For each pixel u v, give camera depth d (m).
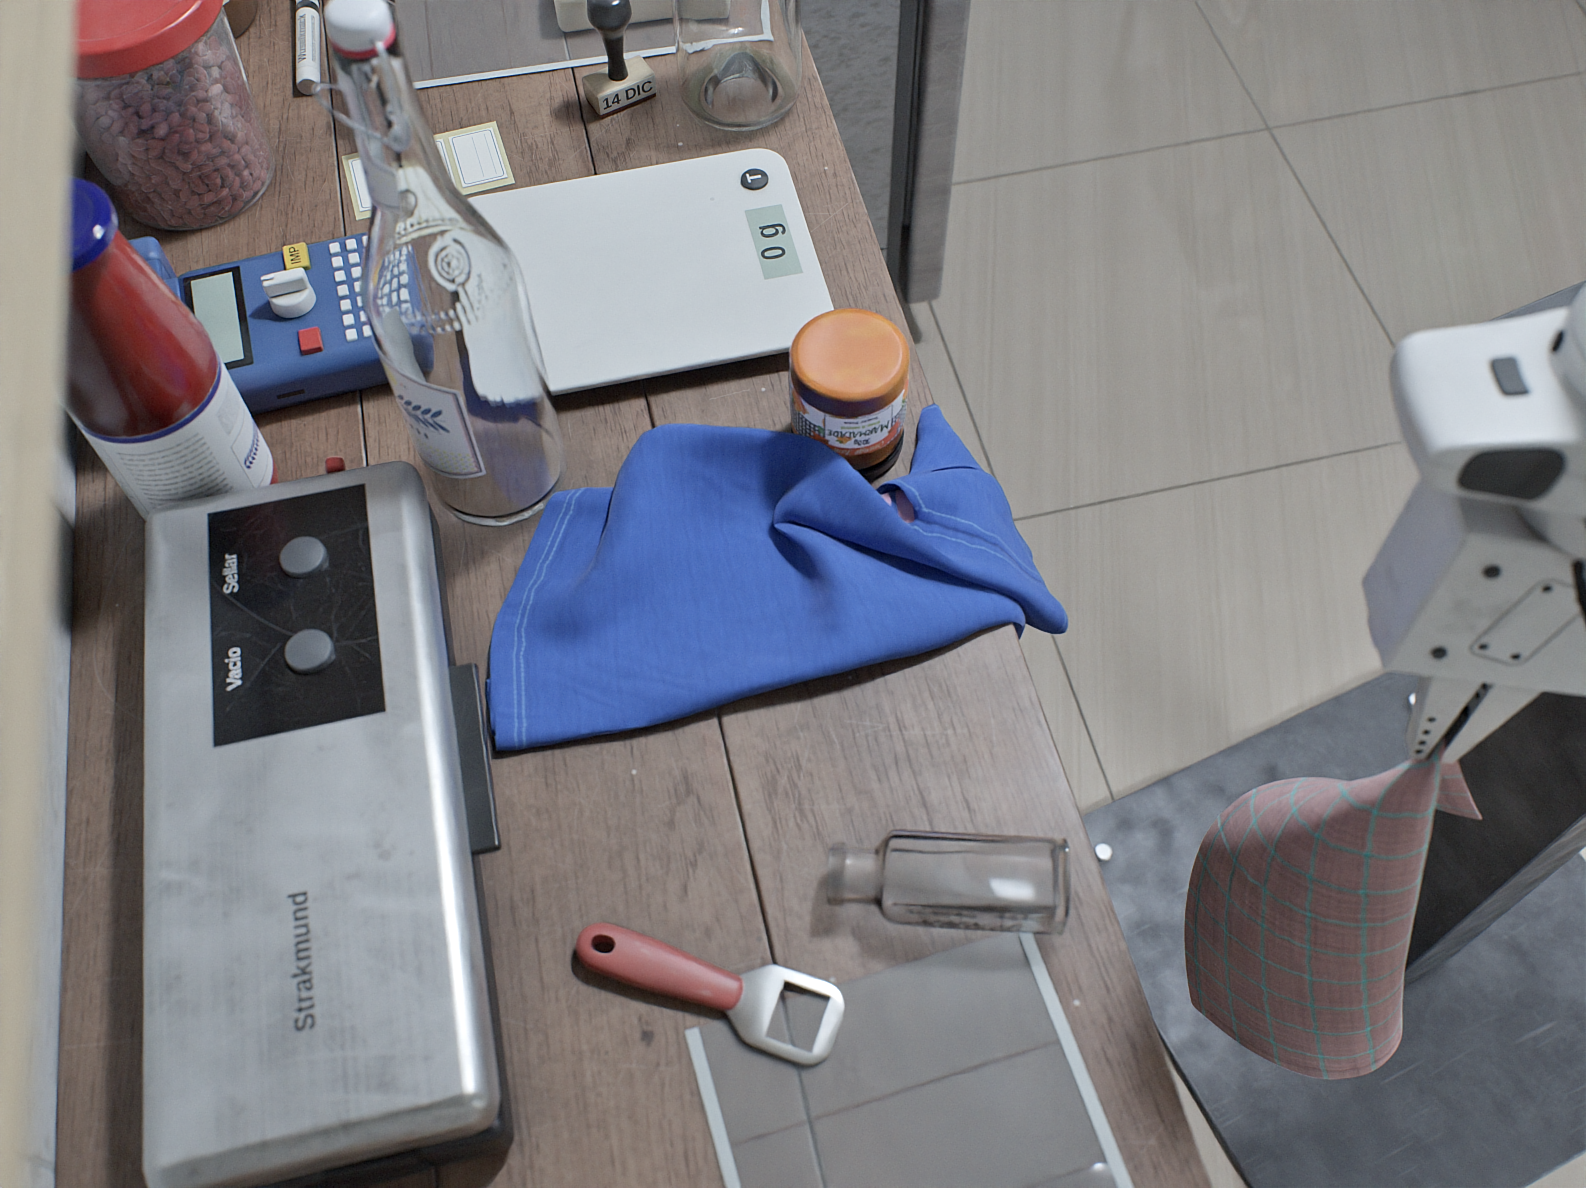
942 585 0.790
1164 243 2.157
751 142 0.990
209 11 0.852
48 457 0.256
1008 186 2.223
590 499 0.825
